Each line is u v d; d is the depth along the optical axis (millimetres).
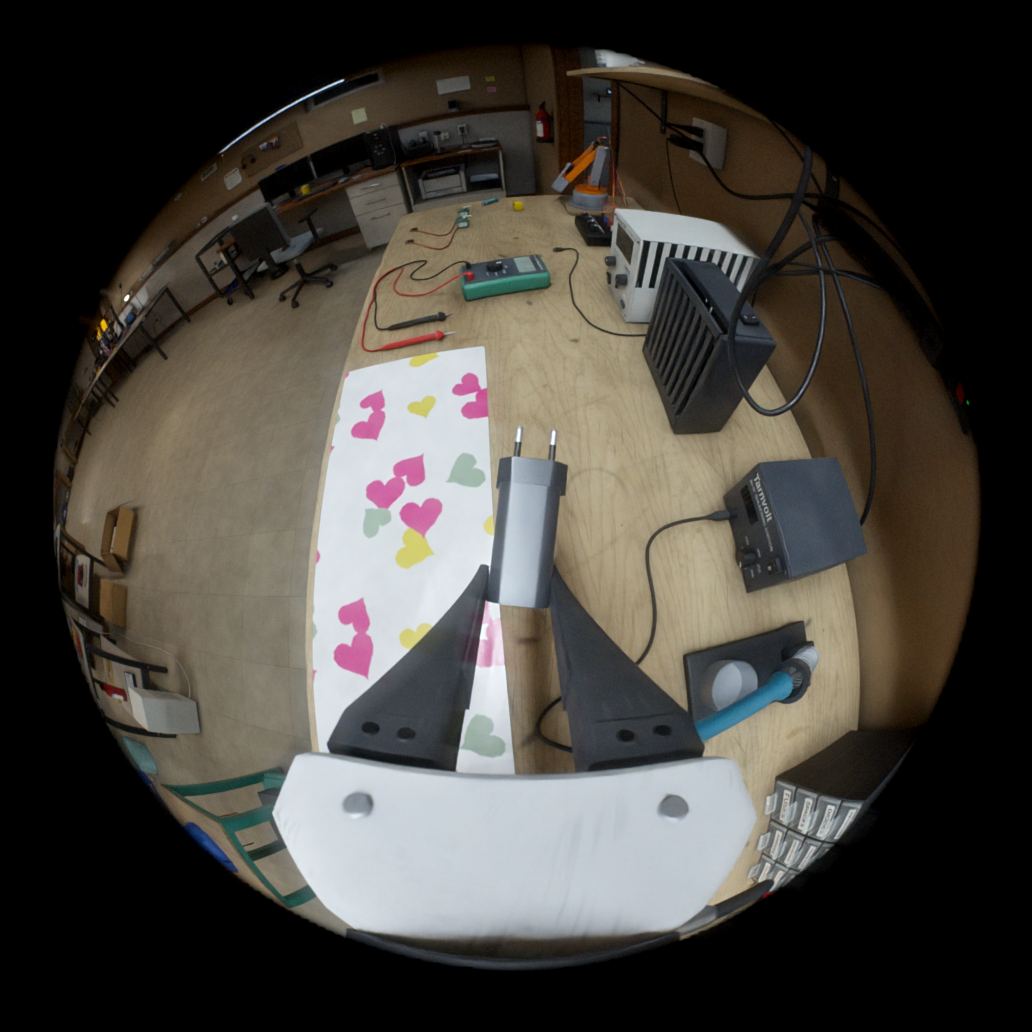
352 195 1763
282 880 628
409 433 429
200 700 1069
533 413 428
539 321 496
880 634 243
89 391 1678
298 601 1259
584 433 412
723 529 355
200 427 1740
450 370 466
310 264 2446
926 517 177
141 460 1747
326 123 1308
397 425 436
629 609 332
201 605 1264
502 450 410
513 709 303
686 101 253
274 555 1344
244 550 1364
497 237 627
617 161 724
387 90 1134
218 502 1484
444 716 76
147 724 627
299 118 1042
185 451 1677
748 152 242
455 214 709
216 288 2161
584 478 389
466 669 97
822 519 260
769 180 250
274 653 1175
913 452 193
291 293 2246
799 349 366
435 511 385
